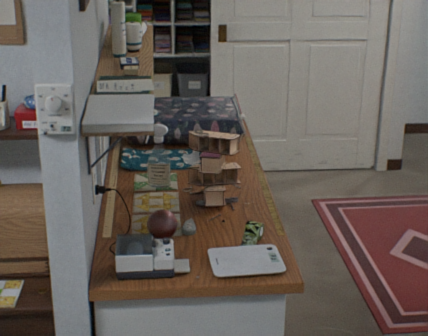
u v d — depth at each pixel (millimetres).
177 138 3169
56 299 2106
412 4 4872
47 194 1982
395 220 4551
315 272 3970
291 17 4853
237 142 2605
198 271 2214
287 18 4853
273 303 2199
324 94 5069
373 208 4706
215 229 2468
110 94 2259
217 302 2181
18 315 2368
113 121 1996
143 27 3067
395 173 5257
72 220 2017
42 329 2396
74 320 2138
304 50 4936
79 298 2112
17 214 2437
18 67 2549
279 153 5202
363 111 5138
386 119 5150
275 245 2370
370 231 4410
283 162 5231
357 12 4873
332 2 4833
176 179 2853
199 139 2608
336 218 4567
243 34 4859
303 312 3615
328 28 4893
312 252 4174
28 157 2676
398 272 3970
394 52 4971
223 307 2189
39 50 1834
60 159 1948
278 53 4931
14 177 2700
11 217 2437
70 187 1980
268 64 4954
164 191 2749
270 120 5106
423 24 5714
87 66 2262
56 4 1796
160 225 2338
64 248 2047
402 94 5105
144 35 3106
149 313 2174
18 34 2489
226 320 2207
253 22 4835
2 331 2386
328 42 4939
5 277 2513
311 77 5014
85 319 2140
